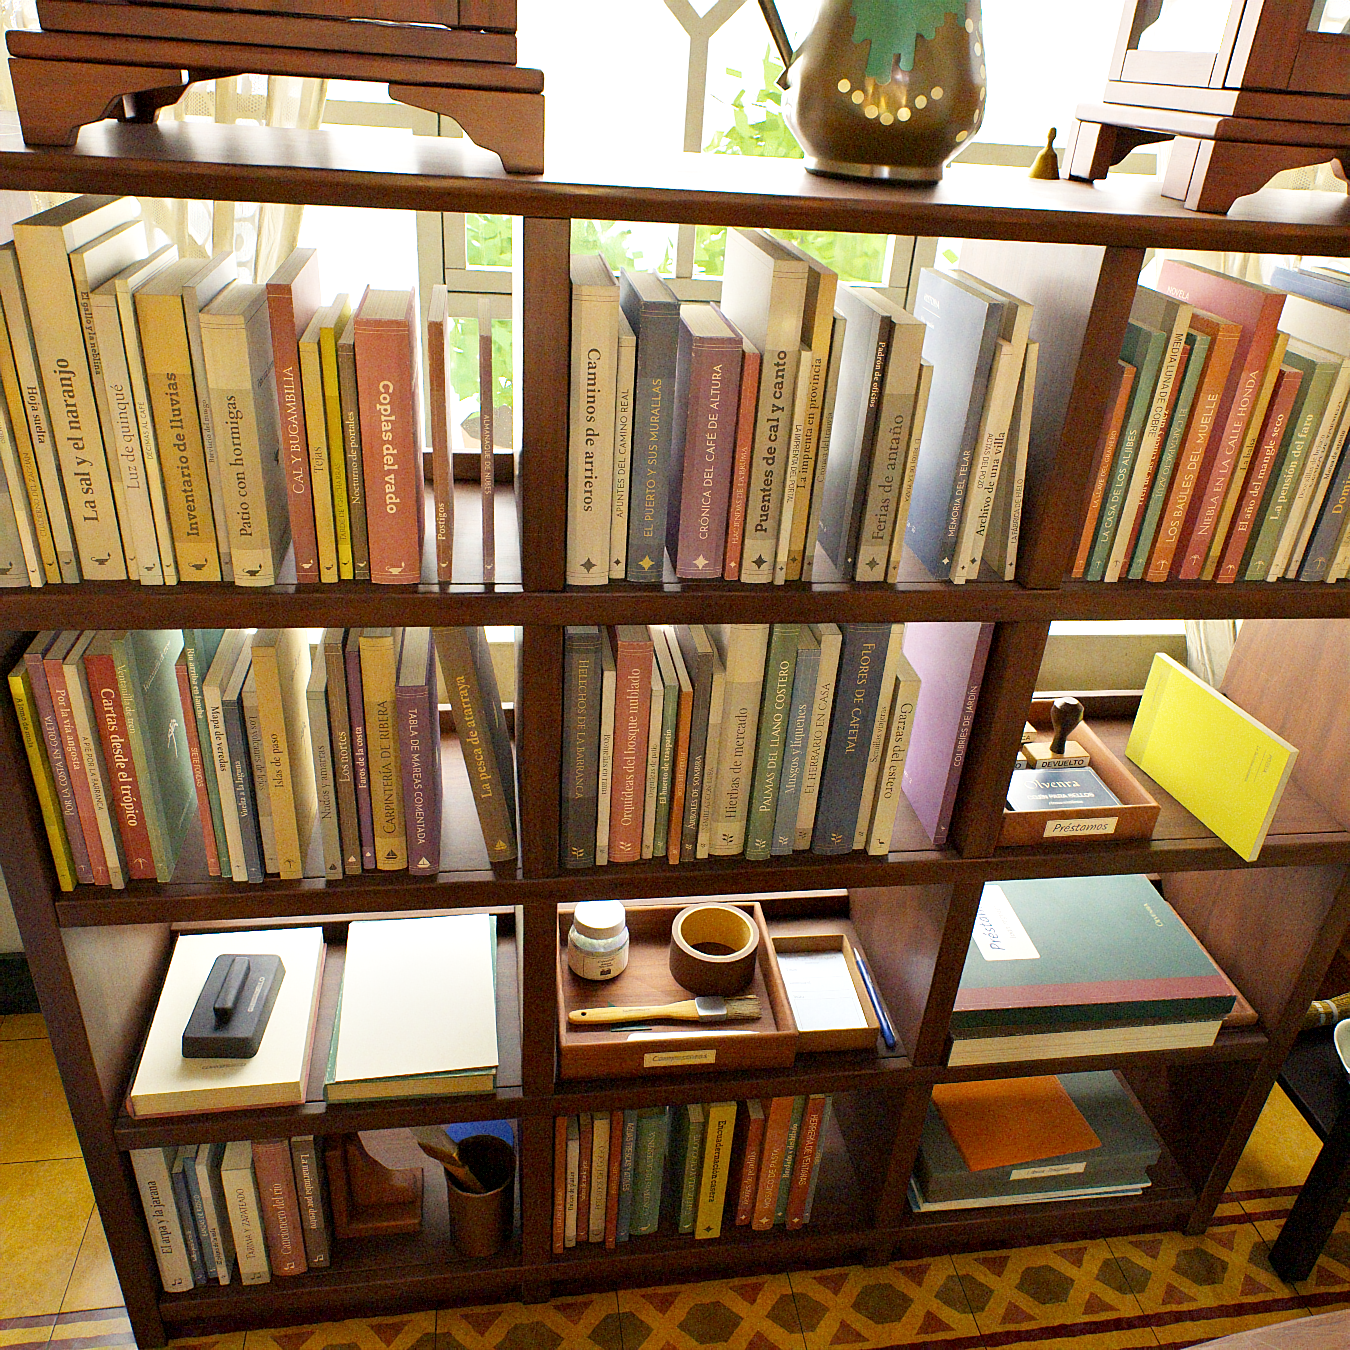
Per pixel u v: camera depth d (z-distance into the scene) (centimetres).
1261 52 73.7
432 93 66.6
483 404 76.3
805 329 79.7
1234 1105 126.4
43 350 71.0
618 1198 120.1
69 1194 131.3
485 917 124.6
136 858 90.4
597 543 81.9
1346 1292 131.4
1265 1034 121.1
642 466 80.2
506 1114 107.8
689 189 68.2
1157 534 89.7
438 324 73.6
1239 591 91.2
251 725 86.1
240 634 91.0
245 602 78.6
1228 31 75.7
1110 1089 136.9
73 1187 132.1
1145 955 120.5
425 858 93.3
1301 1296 130.5
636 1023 115.5
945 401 86.2
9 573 76.4
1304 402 85.9
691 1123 116.0
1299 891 115.6
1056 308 82.6
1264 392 84.9
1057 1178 129.6
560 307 72.3
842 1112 136.8
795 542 85.3
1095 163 89.5
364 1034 109.0
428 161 71.8
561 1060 107.9
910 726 94.3
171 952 120.7
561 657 84.8
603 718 89.7
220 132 79.4
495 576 83.6
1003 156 139.2
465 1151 114.1
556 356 73.8
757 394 79.7
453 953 119.4
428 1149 115.0
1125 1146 129.8
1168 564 90.8
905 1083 114.6
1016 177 92.0
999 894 127.8
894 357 79.1
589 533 81.4
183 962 115.9
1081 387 80.5
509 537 90.3
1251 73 74.3
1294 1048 137.2
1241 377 84.3
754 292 80.1
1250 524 89.7
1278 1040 120.4
